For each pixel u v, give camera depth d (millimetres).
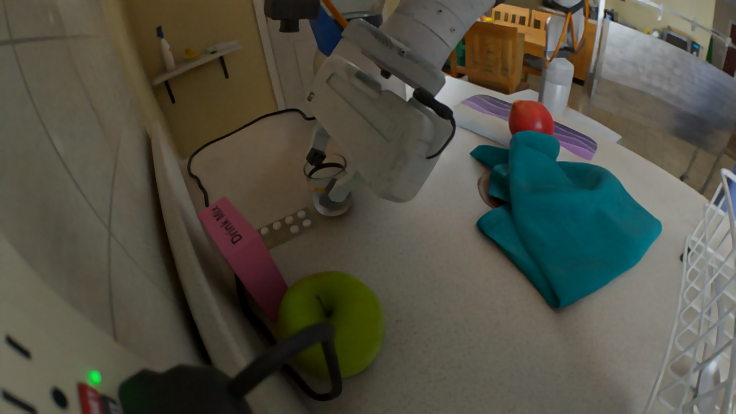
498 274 262
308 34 1707
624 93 1296
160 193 245
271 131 525
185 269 173
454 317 236
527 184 316
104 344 56
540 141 357
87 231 86
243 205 374
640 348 169
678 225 257
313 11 185
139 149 287
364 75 299
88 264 75
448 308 244
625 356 170
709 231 232
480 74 1606
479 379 192
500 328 222
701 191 1209
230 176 429
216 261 288
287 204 367
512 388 181
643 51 1054
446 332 227
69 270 60
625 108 1364
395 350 220
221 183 418
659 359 153
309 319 181
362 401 190
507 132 447
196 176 432
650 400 117
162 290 148
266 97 1743
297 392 197
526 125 365
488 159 376
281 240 320
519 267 260
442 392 189
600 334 194
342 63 289
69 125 97
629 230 255
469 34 1465
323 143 340
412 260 287
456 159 404
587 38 2512
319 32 208
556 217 290
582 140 419
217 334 138
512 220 303
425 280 268
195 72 1359
